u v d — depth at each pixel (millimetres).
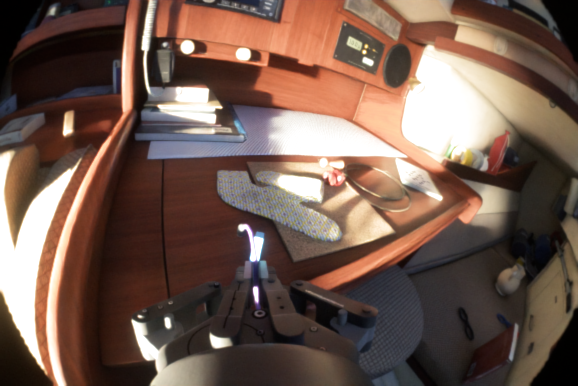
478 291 682
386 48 678
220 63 693
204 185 333
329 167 504
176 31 372
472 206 589
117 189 263
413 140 934
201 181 340
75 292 91
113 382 90
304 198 357
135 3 263
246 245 254
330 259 268
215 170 379
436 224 368
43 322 60
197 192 313
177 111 462
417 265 767
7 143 166
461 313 578
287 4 447
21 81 286
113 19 298
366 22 577
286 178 390
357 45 614
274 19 455
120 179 283
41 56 321
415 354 497
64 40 377
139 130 393
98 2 364
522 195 1275
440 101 815
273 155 494
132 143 384
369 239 313
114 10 285
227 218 285
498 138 972
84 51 460
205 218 273
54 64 393
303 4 463
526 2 224
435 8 465
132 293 157
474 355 406
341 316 91
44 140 235
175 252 215
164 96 479
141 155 356
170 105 465
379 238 325
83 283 105
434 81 776
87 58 484
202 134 454
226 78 740
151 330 70
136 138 389
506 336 322
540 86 286
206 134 458
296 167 460
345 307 97
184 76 656
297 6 461
